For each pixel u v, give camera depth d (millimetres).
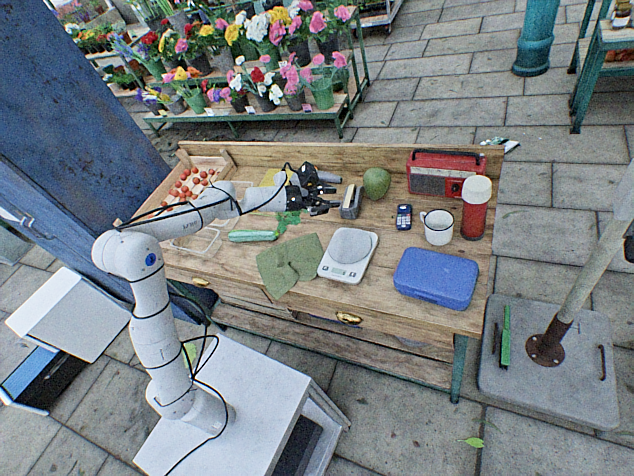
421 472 1417
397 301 988
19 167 1182
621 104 2430
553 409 1374
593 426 1341
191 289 1976
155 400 822
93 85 1362
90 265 1875
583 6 3404
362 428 1576
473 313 909
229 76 2884
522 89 2831
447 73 3287
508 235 2008
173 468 1027
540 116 2571
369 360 1570
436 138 2727
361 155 1317
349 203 1280
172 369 784
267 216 1369
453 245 1057
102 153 1427
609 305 1628
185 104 3827
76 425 1970
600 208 1961
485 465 1377
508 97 2814
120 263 622
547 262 1842
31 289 2878
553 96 2675
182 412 846
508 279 1840
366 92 3463
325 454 1428
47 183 1263
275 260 1199
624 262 1735
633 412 1360
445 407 1541
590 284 1055
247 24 2724
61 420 2016
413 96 3192
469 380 1584
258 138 3453
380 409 1606
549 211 2036
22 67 1154
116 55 3981
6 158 1151
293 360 1871
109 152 1453
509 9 3776
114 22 8146
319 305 1151
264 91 2871
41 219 1513
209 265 1281
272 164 1551
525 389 1440
